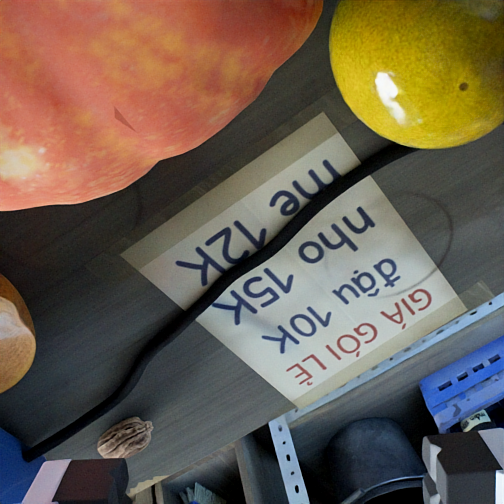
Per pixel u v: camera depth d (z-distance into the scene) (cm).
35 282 31.3
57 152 17.2
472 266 35.6
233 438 40.4
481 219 33.8
